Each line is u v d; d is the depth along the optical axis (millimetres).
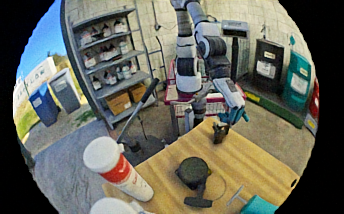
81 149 1567
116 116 1902
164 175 336
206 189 278
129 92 2132
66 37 1196
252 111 1699
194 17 336
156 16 1863
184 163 327
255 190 227
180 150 402
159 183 316
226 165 324
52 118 2192
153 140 767
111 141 166
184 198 268
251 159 314
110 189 304
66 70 2139
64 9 895
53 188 895
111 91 1620
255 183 245
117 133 1780
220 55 324
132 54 1619
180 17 491
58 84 2039
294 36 940
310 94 1063
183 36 555
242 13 1719
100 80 1838
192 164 320
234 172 298
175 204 257
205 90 532
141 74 1950
